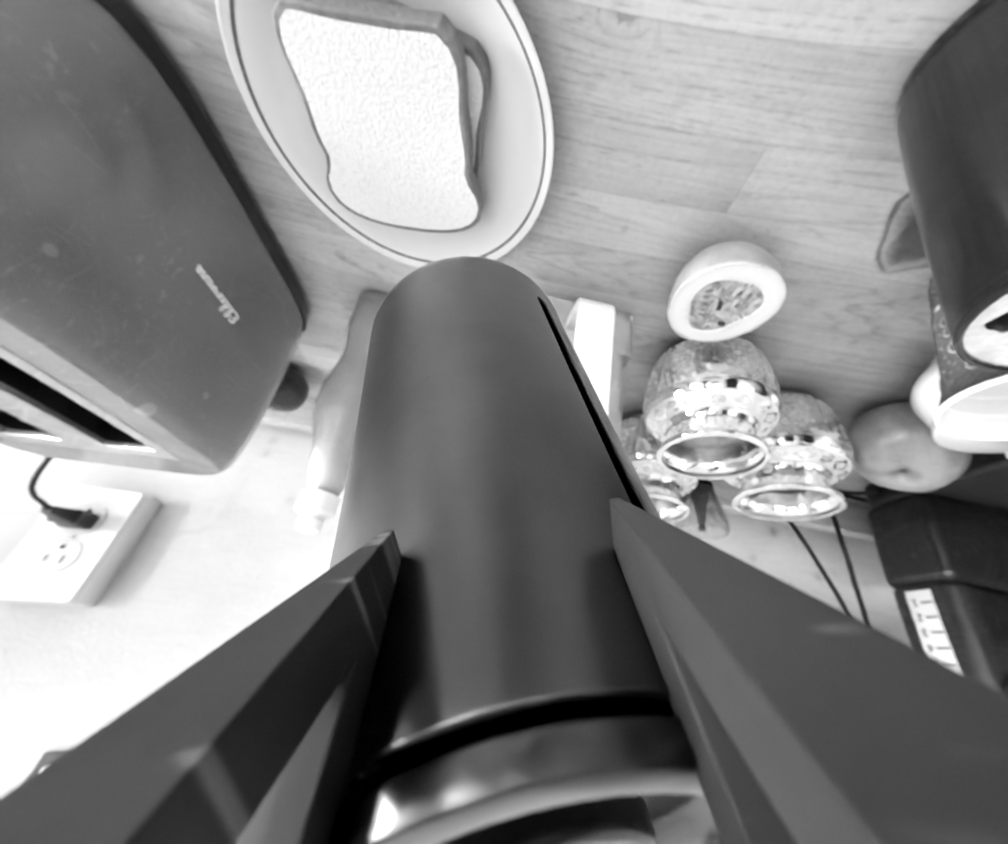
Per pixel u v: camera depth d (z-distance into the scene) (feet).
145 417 1.051
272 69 0.976
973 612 1.639
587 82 0.929
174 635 1.808
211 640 1.809
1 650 1.761
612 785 0.186
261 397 1.374
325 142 0.996
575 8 0.852
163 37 1.017
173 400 1.079
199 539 1.959
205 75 1.054
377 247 1.247
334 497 1.249
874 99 0.917
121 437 1.231
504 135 0.998
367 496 0.324
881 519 1.934
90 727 1.686
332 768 0.190
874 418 1.547
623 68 0.906
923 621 1.734
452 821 0.179
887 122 0.944
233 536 1.976
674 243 1.180
